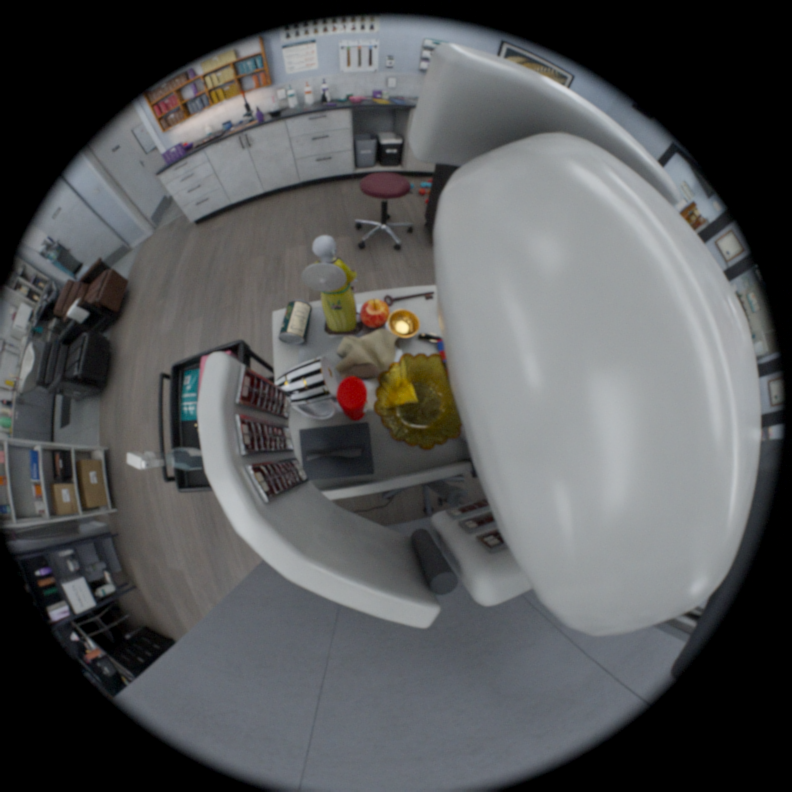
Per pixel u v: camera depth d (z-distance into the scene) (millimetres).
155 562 1116
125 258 1577
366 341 553
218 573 1161
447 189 70
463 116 62
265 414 302
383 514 1282
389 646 364
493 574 174
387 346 542
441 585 206
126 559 1073
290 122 860
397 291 610
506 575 170
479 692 183
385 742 104
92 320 1103
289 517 229
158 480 1235
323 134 1080
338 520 315
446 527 314
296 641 384
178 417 526
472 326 58
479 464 66
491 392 55
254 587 653
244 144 924
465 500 593
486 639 320
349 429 492
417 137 92
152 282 1491
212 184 1196
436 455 549
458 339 62
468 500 583
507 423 53
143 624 930
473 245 56
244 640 355
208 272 1499
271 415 322
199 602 1096
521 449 51
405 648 350
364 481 531
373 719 158
